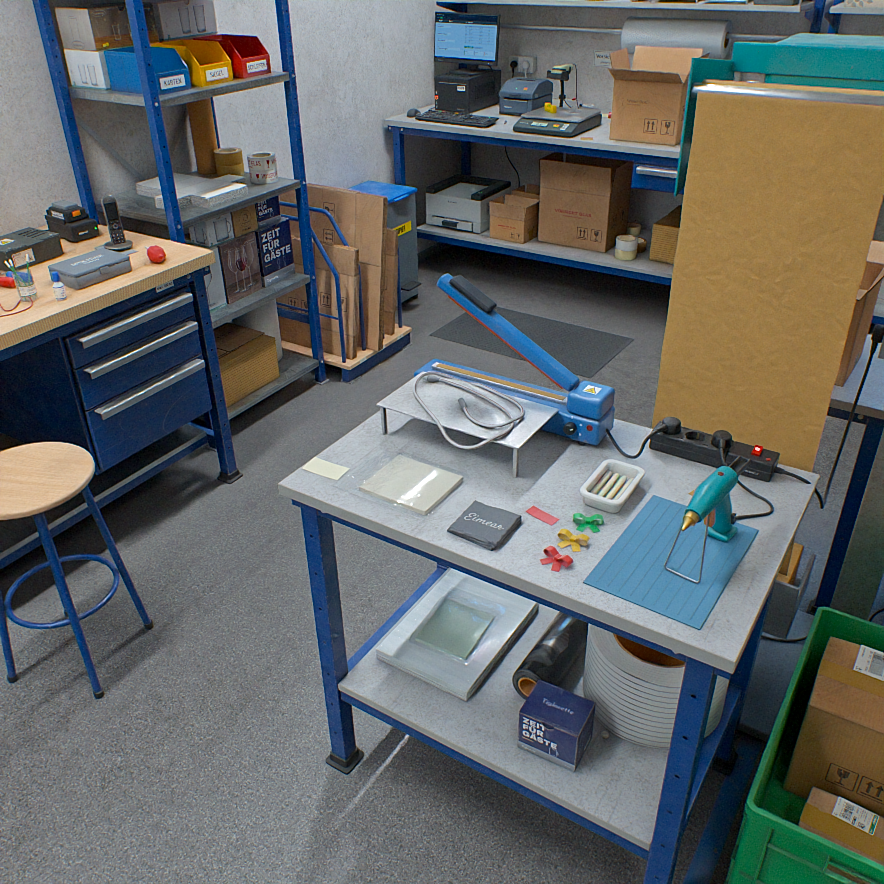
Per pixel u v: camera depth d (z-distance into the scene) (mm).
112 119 3166
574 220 4471
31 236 2702
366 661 1986
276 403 3698
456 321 4414
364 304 3866
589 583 1389
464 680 1891
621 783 1691
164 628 2517
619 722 1765
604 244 4439
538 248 4546
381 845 1909
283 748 2140
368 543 2845
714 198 1671
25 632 2514
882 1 3507
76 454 2197
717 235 1706
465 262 5197
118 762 2114
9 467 2153
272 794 2027
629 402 3644
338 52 4102
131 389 2665
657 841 1557
